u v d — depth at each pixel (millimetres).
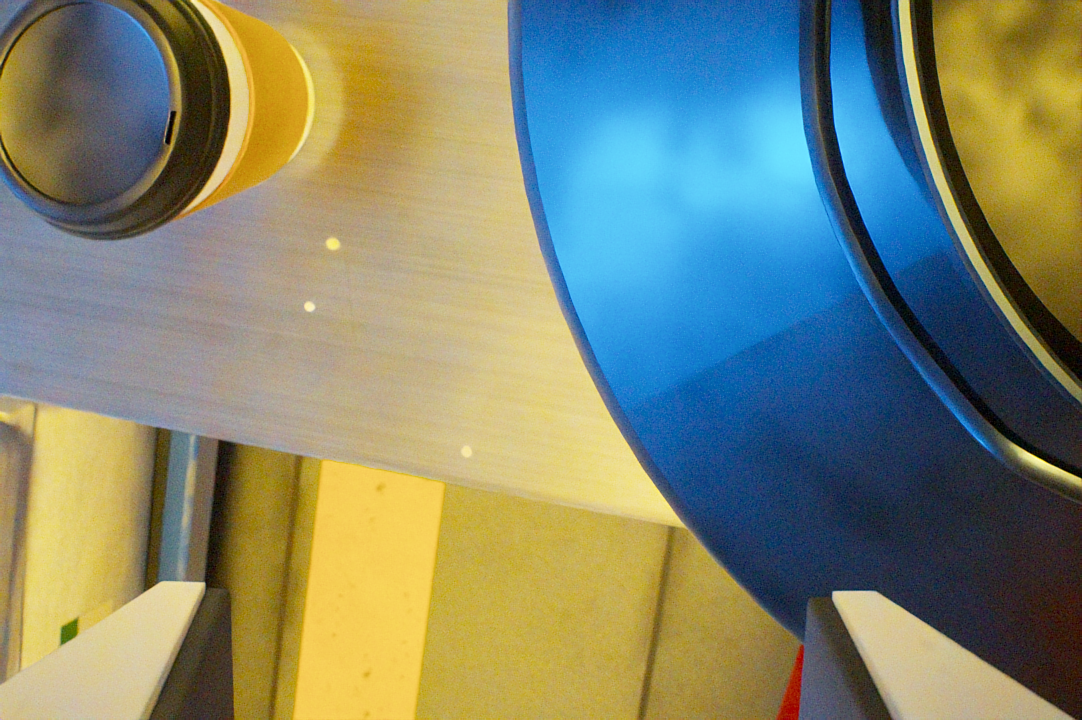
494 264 513
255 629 1485
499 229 511
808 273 209
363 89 516
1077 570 206
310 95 512
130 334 546
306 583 1467
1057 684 218
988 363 197
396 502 1438
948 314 198
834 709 127
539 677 1425
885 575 221
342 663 1468
